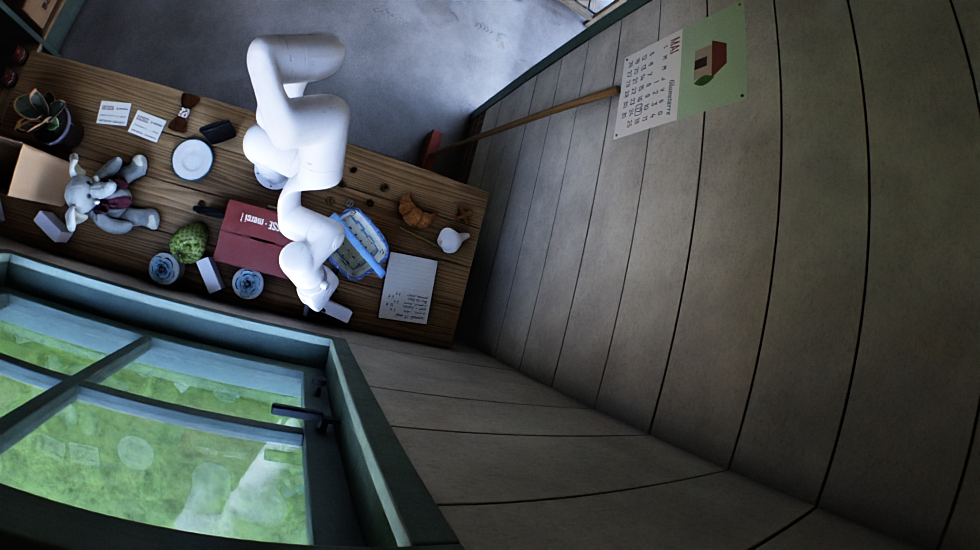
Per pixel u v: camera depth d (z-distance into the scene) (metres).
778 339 0.536
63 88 0.740
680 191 0.802
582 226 1.095
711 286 0.682
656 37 0.969
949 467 0.258
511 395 0.827
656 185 0.872
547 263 1.207
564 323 1.058
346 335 1.046
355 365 0.702
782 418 0.491
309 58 0.553
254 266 0.921
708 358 0.647
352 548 0.211
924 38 0.352
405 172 1.216
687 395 0.664
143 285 0.818
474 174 1.983
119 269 0.853
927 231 0.351
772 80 0.625
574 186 1.178
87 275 0.647
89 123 0.789
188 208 0.939
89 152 0.797
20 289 0.555
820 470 0.411
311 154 0.617
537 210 1.341
